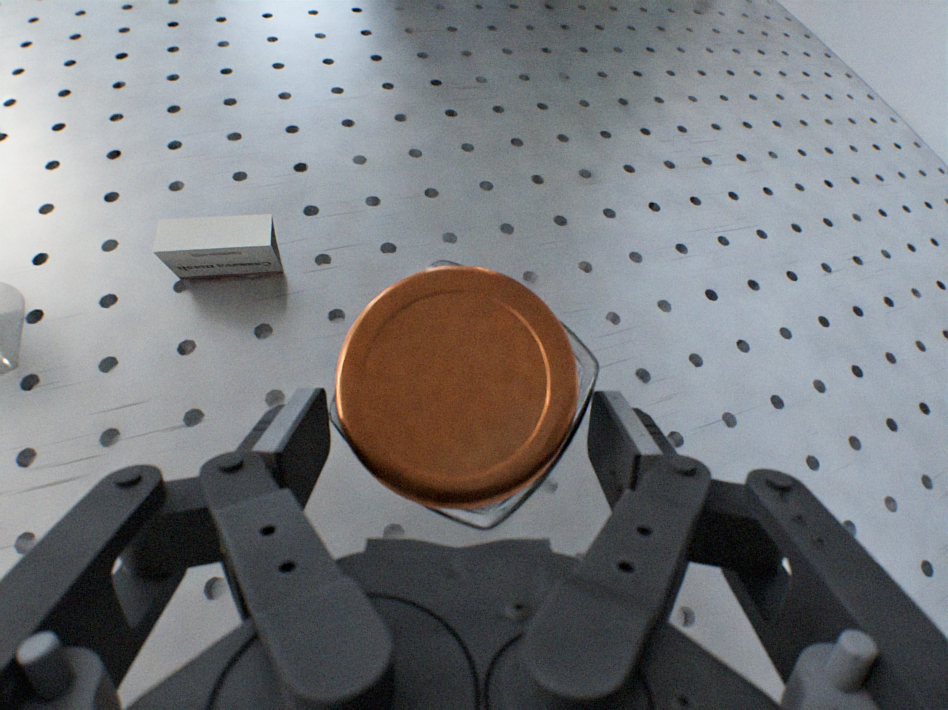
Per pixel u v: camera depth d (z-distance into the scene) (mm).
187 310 329
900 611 65
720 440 345
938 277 482
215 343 321
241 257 320
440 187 420
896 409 385
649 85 556
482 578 73
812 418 367
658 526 76
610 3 648
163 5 499
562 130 486
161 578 92
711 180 487
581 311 380
